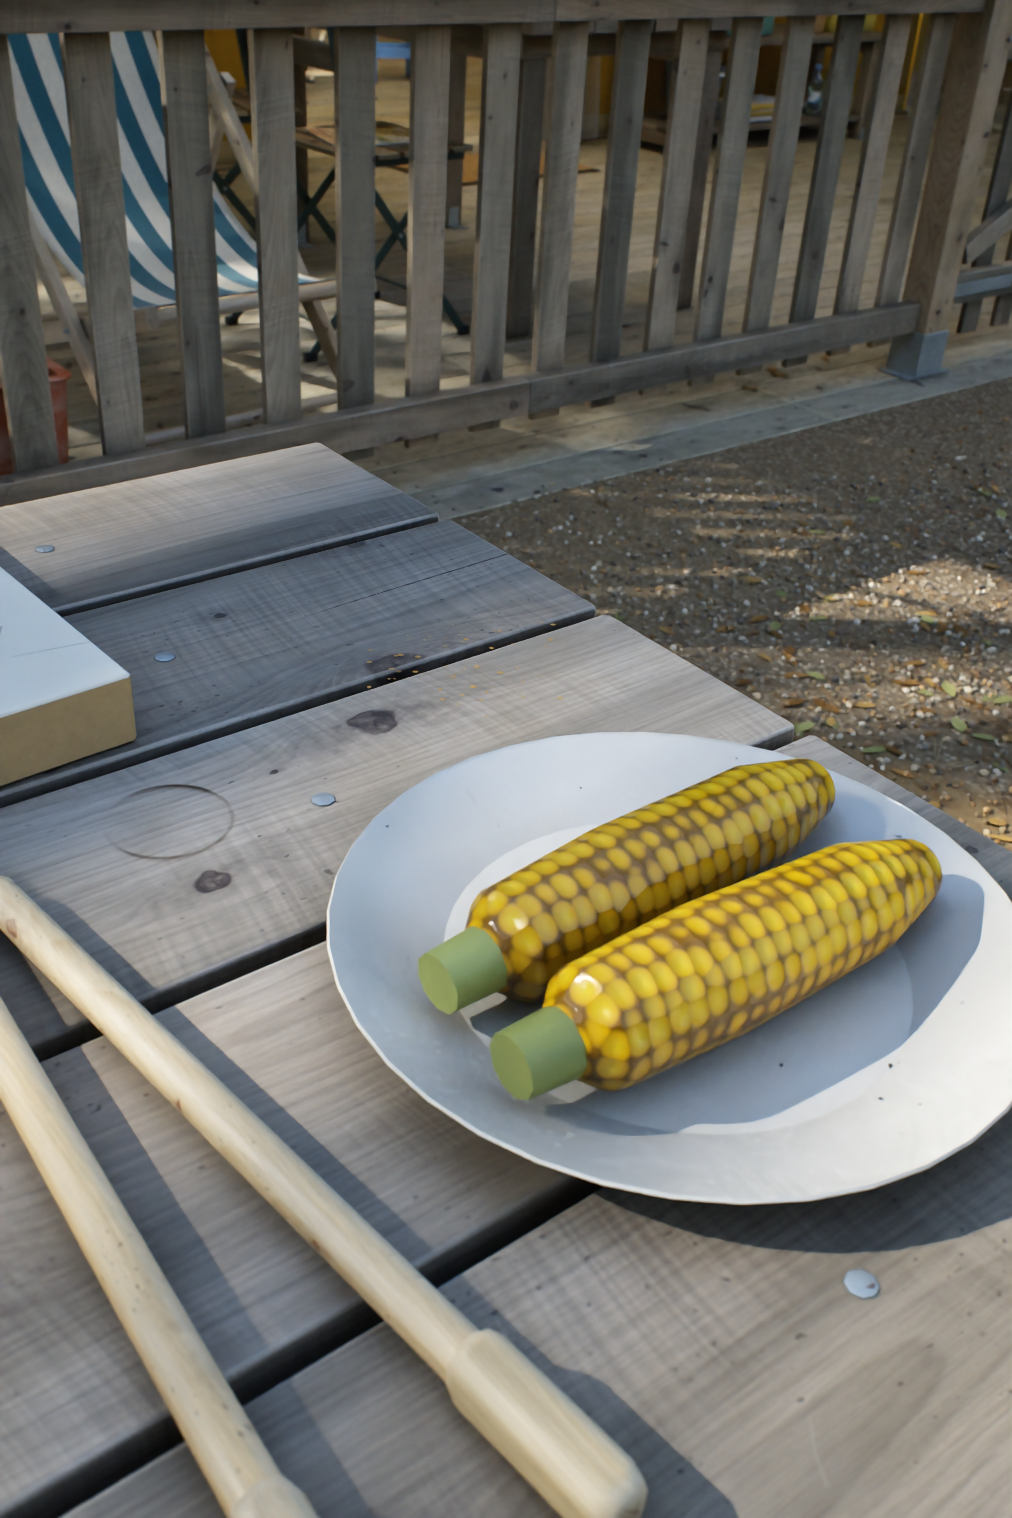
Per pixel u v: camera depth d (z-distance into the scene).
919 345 3.542
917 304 3.496
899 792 0.619
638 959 0.440
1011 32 3.207
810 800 0.541
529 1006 0.486
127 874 0.542
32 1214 0.408
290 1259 0.400
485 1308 0.390
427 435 2.744
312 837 0.569
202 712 0.644
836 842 0.566
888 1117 0.442
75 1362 0.370
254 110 2.280
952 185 3.344
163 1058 0.438
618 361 2.977
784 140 3.020
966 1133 0.425
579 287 4.161
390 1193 0.421
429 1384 0.370
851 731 2.096
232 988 0.492
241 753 0.617
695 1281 0.401
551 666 0.698
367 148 2.429
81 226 2.197
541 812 0.576
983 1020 0.477
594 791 0.587
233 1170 0.425
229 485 0.869
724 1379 0.375
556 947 0.465
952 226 3.397
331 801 0.589
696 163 3.805
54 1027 0.472
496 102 2.543
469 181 5.326
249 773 0.605
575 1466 0.331
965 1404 0.373
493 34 2.477
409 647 0.706
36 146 2.817
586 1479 0.329
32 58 2.843
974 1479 0.356
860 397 3.434
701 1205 0.423
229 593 0.746
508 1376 0.349
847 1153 0.424
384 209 3.372
